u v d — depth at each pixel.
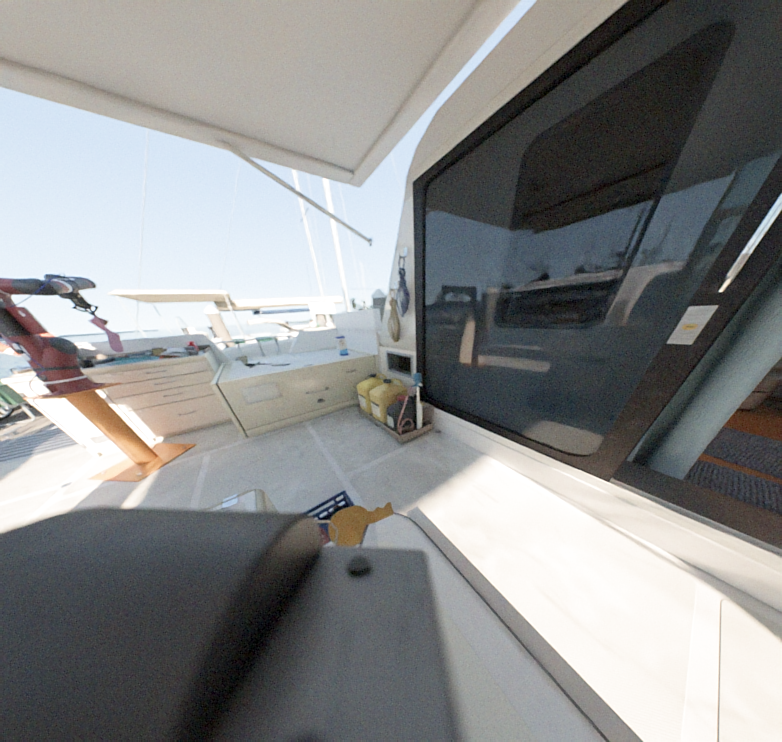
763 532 0.612
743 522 0.642
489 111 0.684
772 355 0.576
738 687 0.464
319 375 1.732
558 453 0.913
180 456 1.444
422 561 0.056
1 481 1.313
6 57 0.637
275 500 1.034
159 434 1.635
